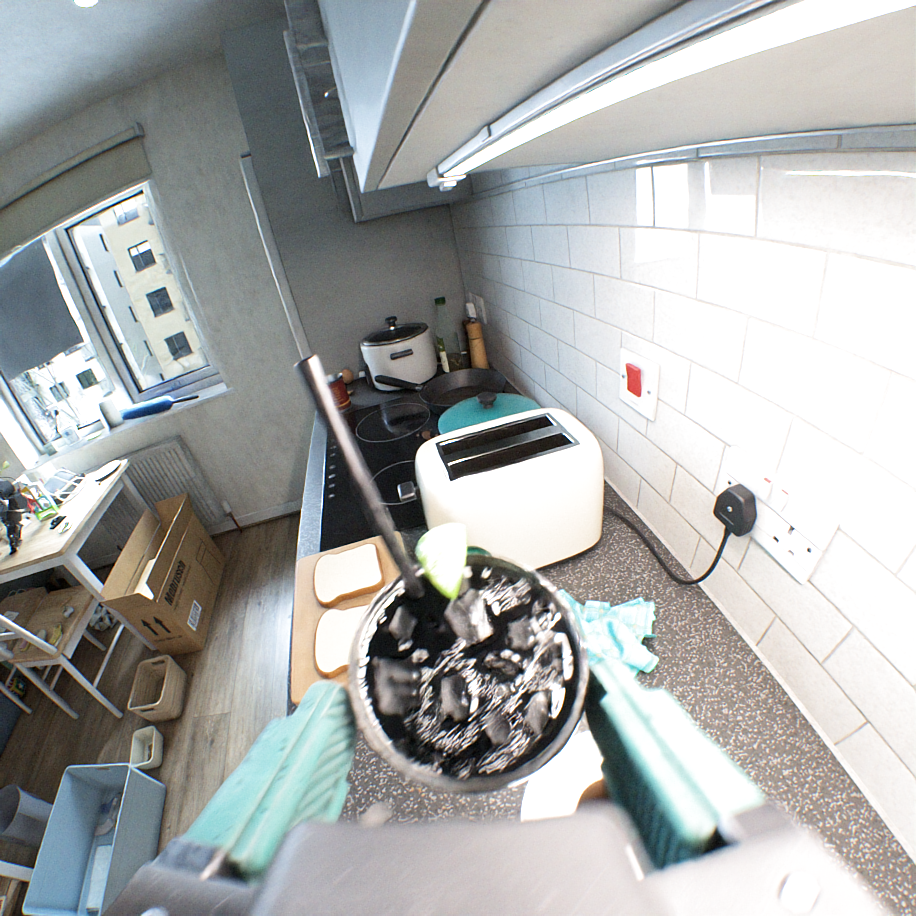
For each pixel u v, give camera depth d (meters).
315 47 0.287
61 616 1.288
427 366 1.240
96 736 1.250
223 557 2.110
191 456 2.012
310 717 0.093
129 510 2.017
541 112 0.144
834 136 0.168
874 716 0.234
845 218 0.189
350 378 1.405
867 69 0.074
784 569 0.344
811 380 0.268
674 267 0.392
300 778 0.070
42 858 0.685
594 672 0.106
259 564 2.058
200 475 2.066
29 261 1.390
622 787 0.079
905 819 0.188
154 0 0.660
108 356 1.780
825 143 0.177
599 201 0.476
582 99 0.117
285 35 0.271
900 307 0.174
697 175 0.304
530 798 0.182
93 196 1.233
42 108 0.877
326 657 0.491
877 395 0.211
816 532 0.288
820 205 0.203
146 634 1.500
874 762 0.229
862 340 0.211
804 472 0.299
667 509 0.555
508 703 0.103
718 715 0.357
